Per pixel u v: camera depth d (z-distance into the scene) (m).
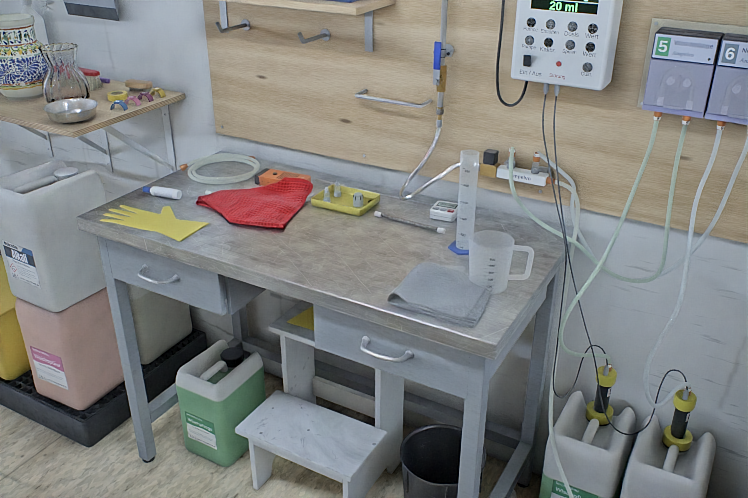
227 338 2.840
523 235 1.883
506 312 1.559
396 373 1.662
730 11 1.542
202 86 2.378
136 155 2.671
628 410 1.995
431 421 2.480
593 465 1.876
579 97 1.772
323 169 2.271
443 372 1.592
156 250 1.861
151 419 2.333
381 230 1.906
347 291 1.633
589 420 2.007
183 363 2.761
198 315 2.871
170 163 2.592
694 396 1.858
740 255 1.753
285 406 2.248
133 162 2.695
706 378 1.924
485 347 1.470
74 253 2.246
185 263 1.872
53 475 2.329
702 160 1.691
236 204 2.004
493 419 2.342
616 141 1.771
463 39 1.857
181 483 2.301
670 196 1.694
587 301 2.005
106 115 2.207
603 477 1.874
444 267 1.701
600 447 1.936
